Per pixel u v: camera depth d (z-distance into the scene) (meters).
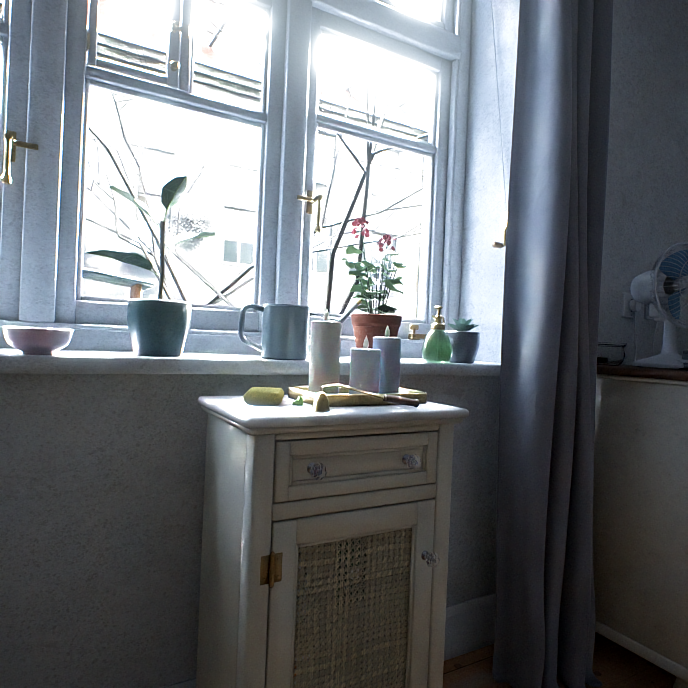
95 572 1.024
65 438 0.993
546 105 1.331
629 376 1.399
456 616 1.477
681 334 1.941
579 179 1.367
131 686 1.062
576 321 1.347
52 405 0.981
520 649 1.316
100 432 1.023
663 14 1.838
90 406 1.013
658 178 1.845
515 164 1.401
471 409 1.508
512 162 1.399
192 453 1.113
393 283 1.390
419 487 0.954
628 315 1.760
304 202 1.534
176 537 1.100
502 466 1.396
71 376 0.996
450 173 1.780
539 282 1.322
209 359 1.057
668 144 1.871
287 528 0.824
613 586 1.431
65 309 1.232
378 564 0.925
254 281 1.480
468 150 1.799
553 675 1.343
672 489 1.306
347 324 1.616
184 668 1.115
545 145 1.328
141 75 1.300
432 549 0.971
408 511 0.942
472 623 1.504
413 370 1.308
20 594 0.962
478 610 1.519
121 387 1.040
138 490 1.061
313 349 1.009
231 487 0.875
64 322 1.232
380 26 1.612
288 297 1.486
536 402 1.315
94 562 1.023
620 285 1.749
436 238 1.783
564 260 1.304
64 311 1.231
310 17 1.501
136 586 1.063
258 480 0.797
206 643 0.968
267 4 1.464
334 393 1.009
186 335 1.111
